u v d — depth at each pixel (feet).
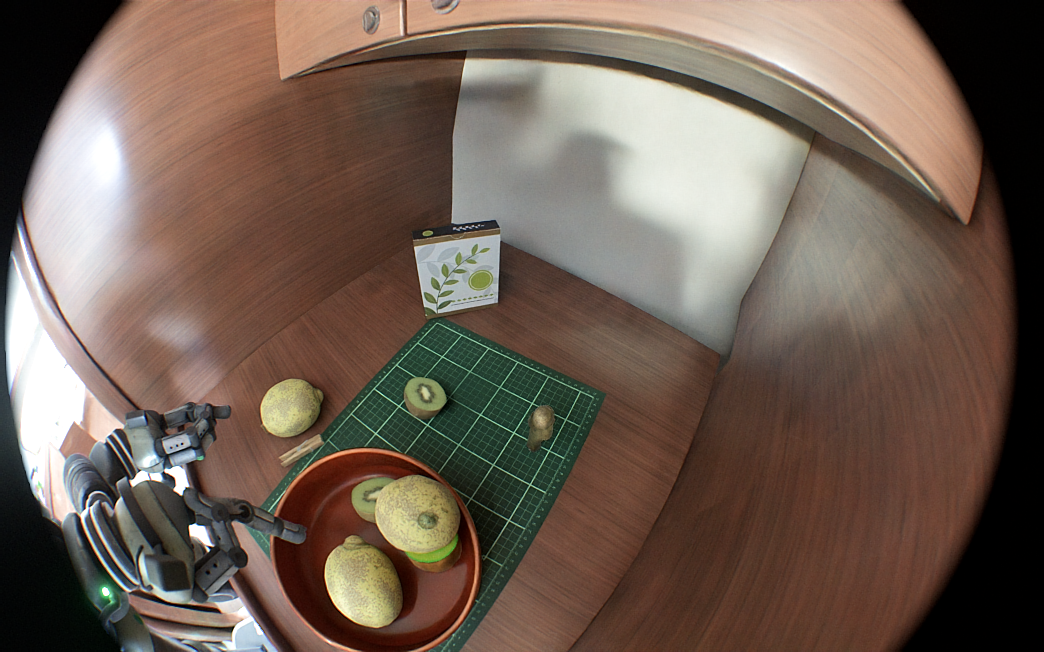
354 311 1.730
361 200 1.678
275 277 1.432
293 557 0.736
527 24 0.377
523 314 1.758
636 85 1.324
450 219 2.401
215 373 1.276
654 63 0.760
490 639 0.715
